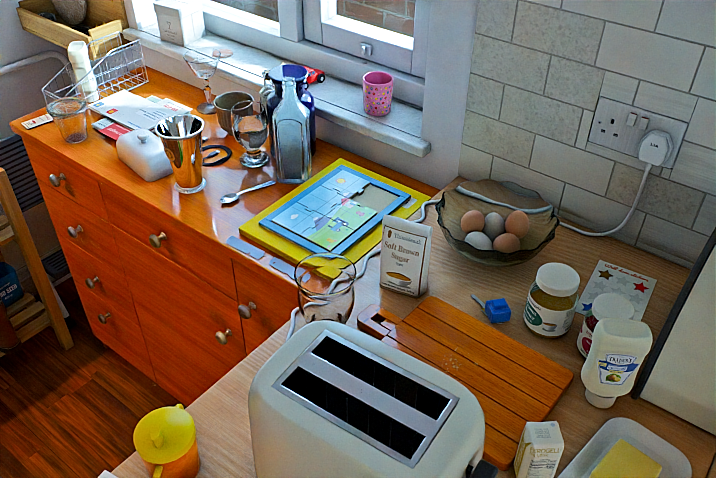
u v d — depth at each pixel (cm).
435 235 125.3
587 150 118.8
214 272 140.5
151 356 191.6
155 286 163.9
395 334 103.7
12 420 199.5
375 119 148.4
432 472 66.5
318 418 71.3
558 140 121.4
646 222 118.8
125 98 171.6
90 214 166.4
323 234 127.6
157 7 175.4
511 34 116.6
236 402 95.9
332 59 162.1
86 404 204.0
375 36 154.4
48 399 205.4
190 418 83.7
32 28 197.2
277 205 136.7
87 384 209.9
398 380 76.8
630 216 118.2
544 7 110.4
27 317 215.7
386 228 107.9
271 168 149.7
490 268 118.2
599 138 115.8
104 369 214.5
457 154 138.6
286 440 72.8
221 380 98.9
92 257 180.7
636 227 120.5
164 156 145.0
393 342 102.4
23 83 209.0
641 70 105.7
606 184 119.9
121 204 152.1
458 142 136.8
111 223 162.4
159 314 171.6
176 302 160.9
